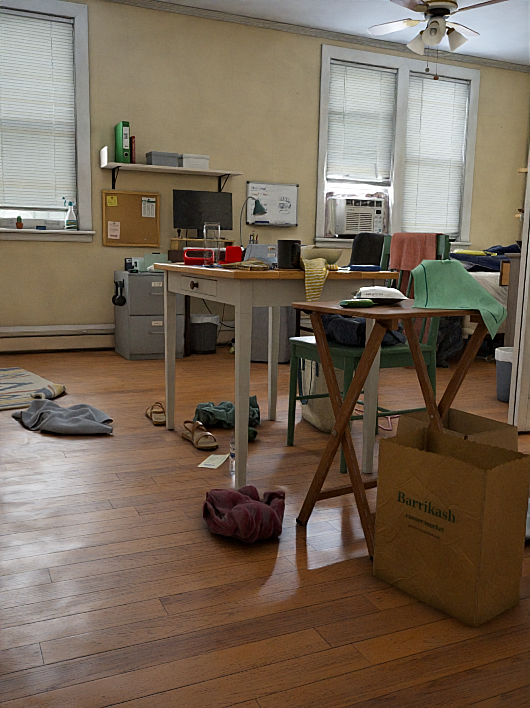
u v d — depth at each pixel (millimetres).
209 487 2303
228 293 2255
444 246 2575
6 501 2139
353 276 2270
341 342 2559
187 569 1711
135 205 5252
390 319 1651
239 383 2198
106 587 1612
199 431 3006
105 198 5150
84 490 2250
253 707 1200
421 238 2690
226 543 1867
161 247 5400
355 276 2274
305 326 5990
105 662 1321
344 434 1834
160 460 2584
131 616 1488
